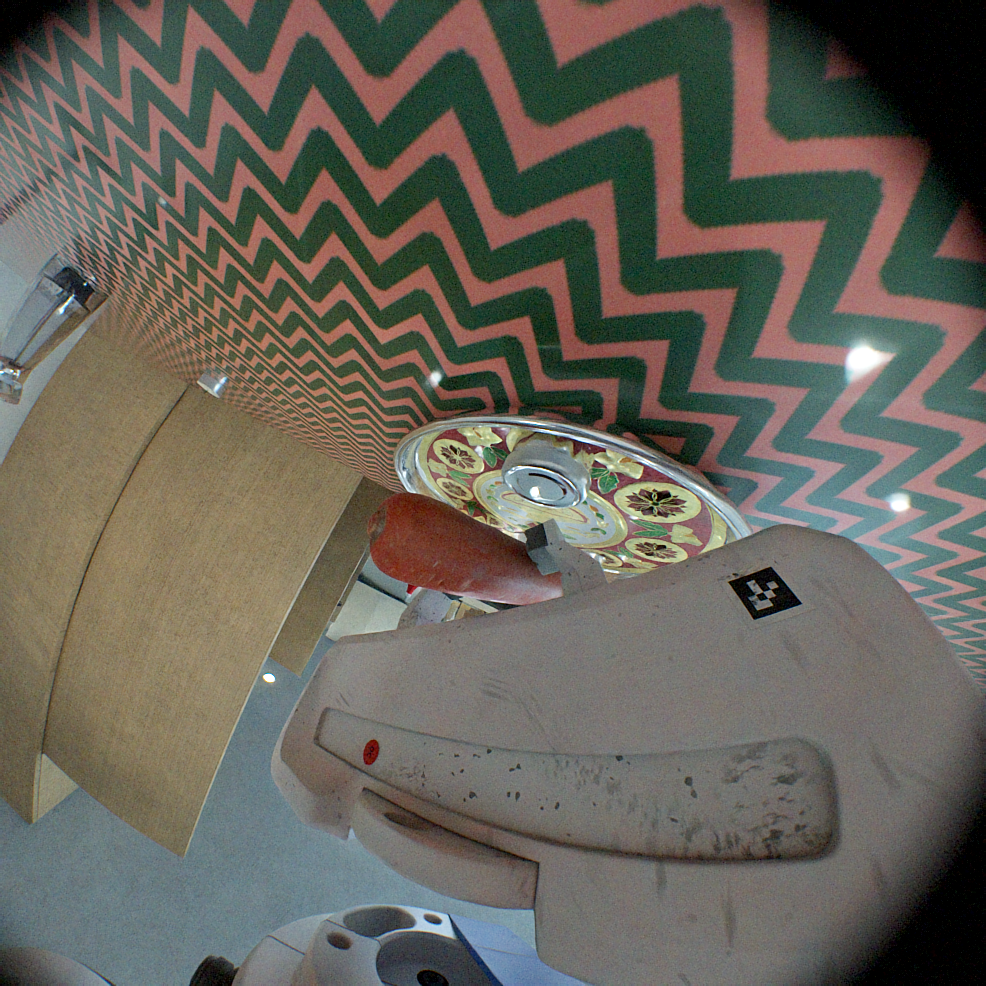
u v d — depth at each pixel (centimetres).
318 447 37.1
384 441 22.1
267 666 189.1
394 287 7.4
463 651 7.0
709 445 6.4
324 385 16.9
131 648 40.2
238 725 119.1
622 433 7.4
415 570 8.5
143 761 35.8
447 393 11.9
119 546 42.7
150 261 9.0
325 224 5.7
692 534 10.9
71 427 40.2
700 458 7.1
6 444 33.2
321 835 81.3
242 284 9.5
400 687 7.5
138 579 42.8
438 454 19.0
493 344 8.0
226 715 42.4
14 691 27.1
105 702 36.3
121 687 38.0
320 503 52.3
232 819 68.3
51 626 33.8
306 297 9.3
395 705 7.0
